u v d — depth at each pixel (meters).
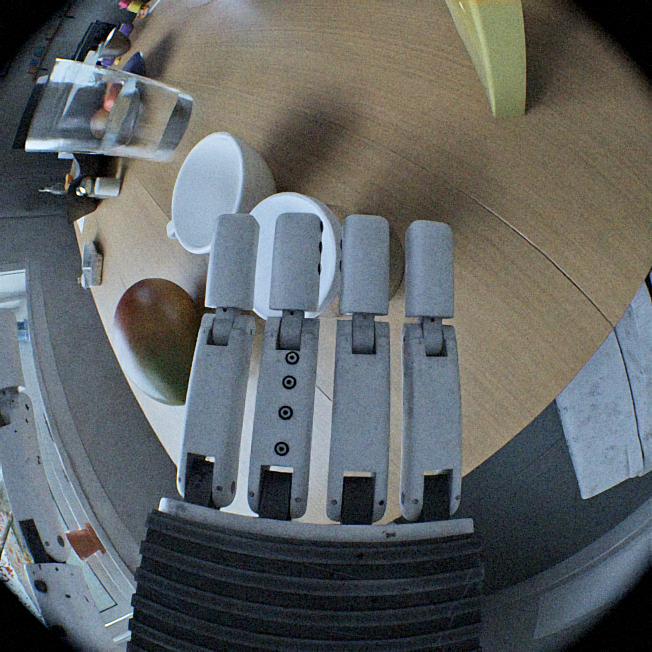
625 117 0.077
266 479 0.067
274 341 0.079
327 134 0.203
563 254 0.130
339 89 0.189
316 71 0.197
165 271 0.355
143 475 0.746
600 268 0.117
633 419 0.313
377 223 0.081
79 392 0.804
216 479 0.064
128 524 0.590
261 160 0.195
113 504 0.609
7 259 0.899
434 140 0.161
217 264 0.083
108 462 0.701
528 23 0.091
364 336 0.081
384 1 0.145
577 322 0.130
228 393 0.074
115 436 0.785
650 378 0.247
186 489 0.063
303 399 0.073
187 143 0.306
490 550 0.829
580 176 0.113
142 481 0.728
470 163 0.152
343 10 0.167
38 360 0.729
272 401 0.073
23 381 0.063
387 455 0.067
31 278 0.945
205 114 0.282
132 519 0.611
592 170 0.107
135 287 0.259
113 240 0.476
